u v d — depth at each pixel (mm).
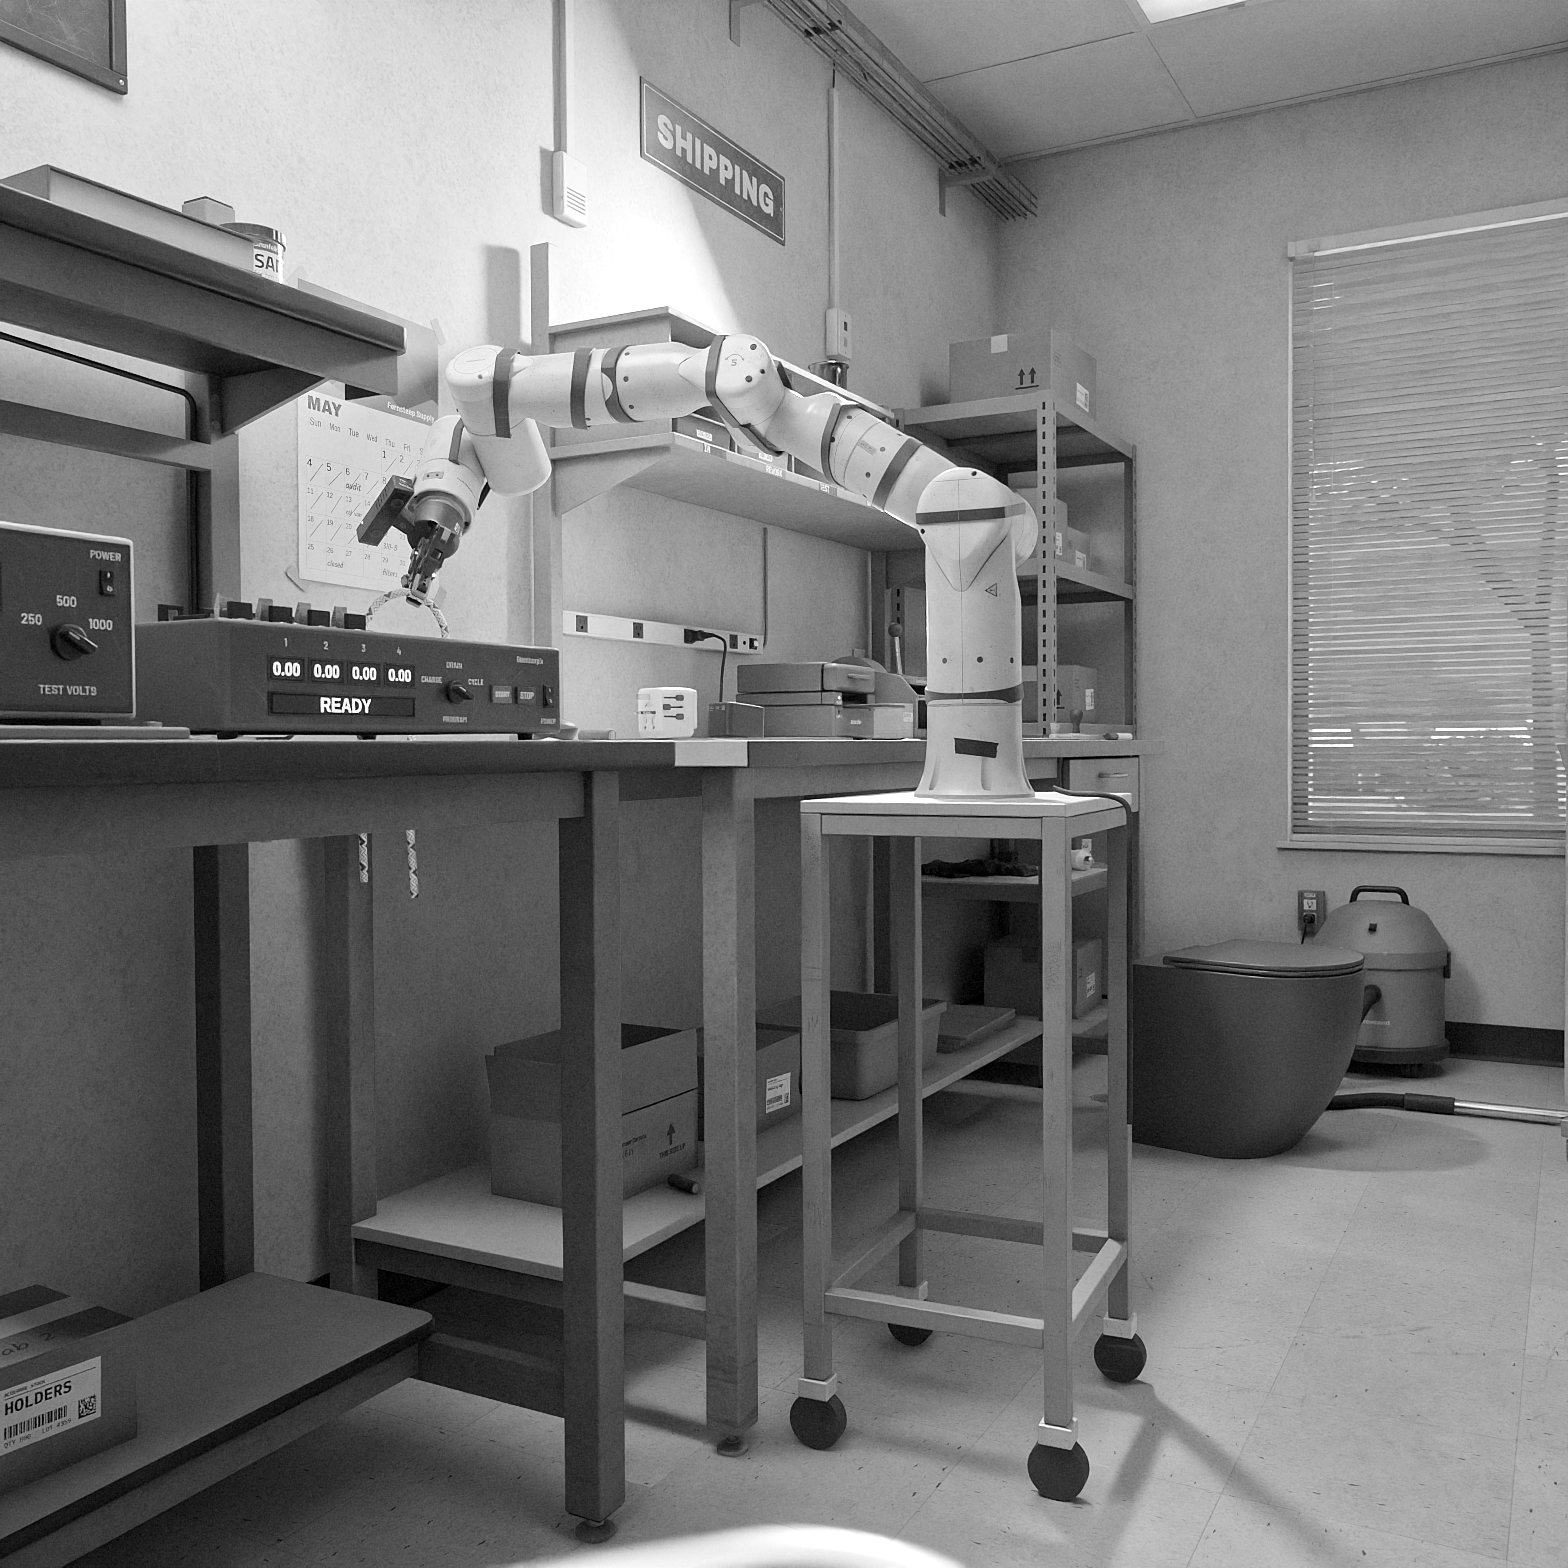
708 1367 1841
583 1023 1620
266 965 2097
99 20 1848
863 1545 210
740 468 2669
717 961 1821
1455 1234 2647
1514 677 4026
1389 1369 2080
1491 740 4057
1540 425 3987
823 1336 1843
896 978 3820
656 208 2970
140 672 1251
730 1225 1821
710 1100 1830
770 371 2002
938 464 1987
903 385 4060
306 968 2163
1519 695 4028
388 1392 2025
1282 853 4337
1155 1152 3188
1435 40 3882
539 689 1574
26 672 1043
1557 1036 4002
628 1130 2238
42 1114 1792
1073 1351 2147
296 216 2138
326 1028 2198
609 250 2827
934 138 4149
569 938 1627
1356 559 4205
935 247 4255
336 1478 1788
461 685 1440
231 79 2034
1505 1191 2898
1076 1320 1761
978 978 4593
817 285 3599
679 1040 2358
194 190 1981
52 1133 1804
